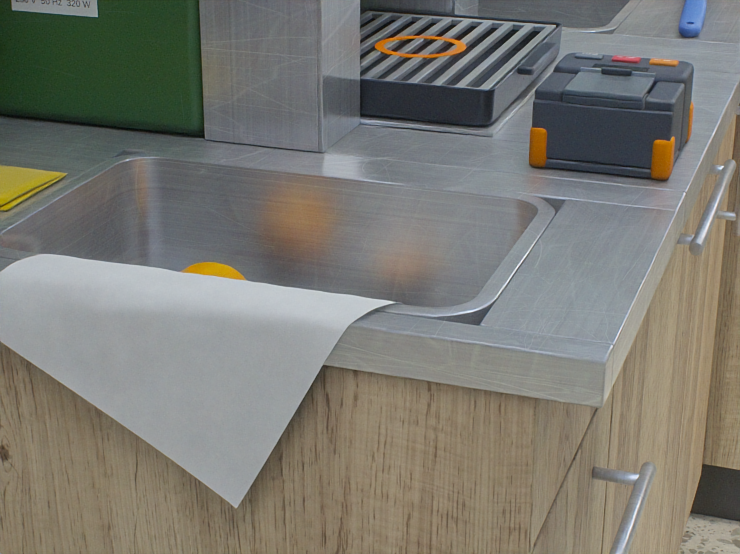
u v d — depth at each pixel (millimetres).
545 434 889
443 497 894
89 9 1198
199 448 925
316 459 915
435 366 858
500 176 1123
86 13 1201
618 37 1556
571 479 1002
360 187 1116
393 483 902
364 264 1138
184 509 964
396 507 908
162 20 1180
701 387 1880
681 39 1548
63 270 935
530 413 853
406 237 1118
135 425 935
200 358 903
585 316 878
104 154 1173
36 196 1078
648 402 1362
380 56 1341
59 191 1086
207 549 970
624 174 1120
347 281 1148
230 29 1164
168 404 922
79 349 929
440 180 1114
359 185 1115
